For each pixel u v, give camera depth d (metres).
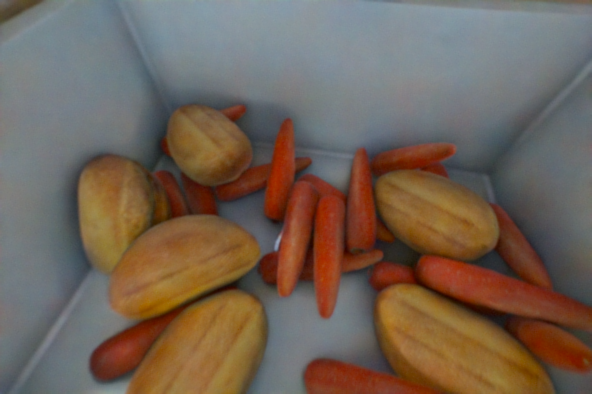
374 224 0.328
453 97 0.352
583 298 0.262
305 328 0.315
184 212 0.369
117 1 0.332
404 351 0.242
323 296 0.267
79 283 0.339
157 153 0.452
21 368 0.287
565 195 0.298
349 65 0.345
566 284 0.280
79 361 0.297
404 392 0.226
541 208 0.326
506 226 0.326
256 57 0.360
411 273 0.315
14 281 0.266
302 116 0.423
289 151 0.392
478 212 0.283
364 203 0.334
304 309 0.327
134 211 0.296
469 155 0.421
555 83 0.316
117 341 0.273
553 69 0.305
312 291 0.340
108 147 0.351
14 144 0.249
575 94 0.309
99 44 0.317
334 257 0.291
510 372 0.222
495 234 0.277
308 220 0.328
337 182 0.438
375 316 0.267
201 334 0.239
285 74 0.372
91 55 0.309
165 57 0.385
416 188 0.330
